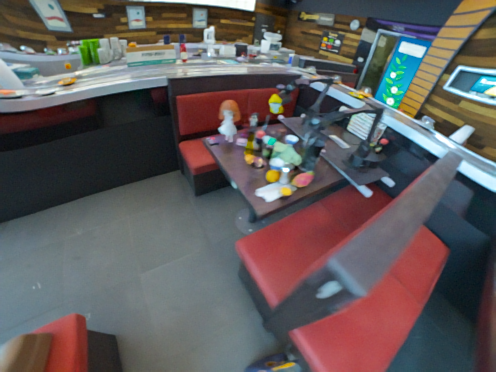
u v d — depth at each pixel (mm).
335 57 5318
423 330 1133
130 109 1463
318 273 484
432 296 1331
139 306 1118
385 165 1578
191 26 4990
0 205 1252
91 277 1182
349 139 1655
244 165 1176
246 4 5219
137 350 926
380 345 730
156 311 1116
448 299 1297
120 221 1574
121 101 1380
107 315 1029
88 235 1418
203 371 907
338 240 1174
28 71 1280
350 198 1481
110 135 1501
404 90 3384
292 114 2351
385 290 942
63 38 3543
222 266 1420
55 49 3583
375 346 728
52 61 2419
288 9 5994
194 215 1736
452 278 1246
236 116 1201
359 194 1532
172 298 1196
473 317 1181
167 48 1595
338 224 1271
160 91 1507
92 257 1292
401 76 3331
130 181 1909
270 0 5487
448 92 2655
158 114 1630
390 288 951
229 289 1298
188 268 1371
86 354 636
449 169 857
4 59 2180
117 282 1201
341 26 4741
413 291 938
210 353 986
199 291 1260
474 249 1089
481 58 2239
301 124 1636
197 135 1888
